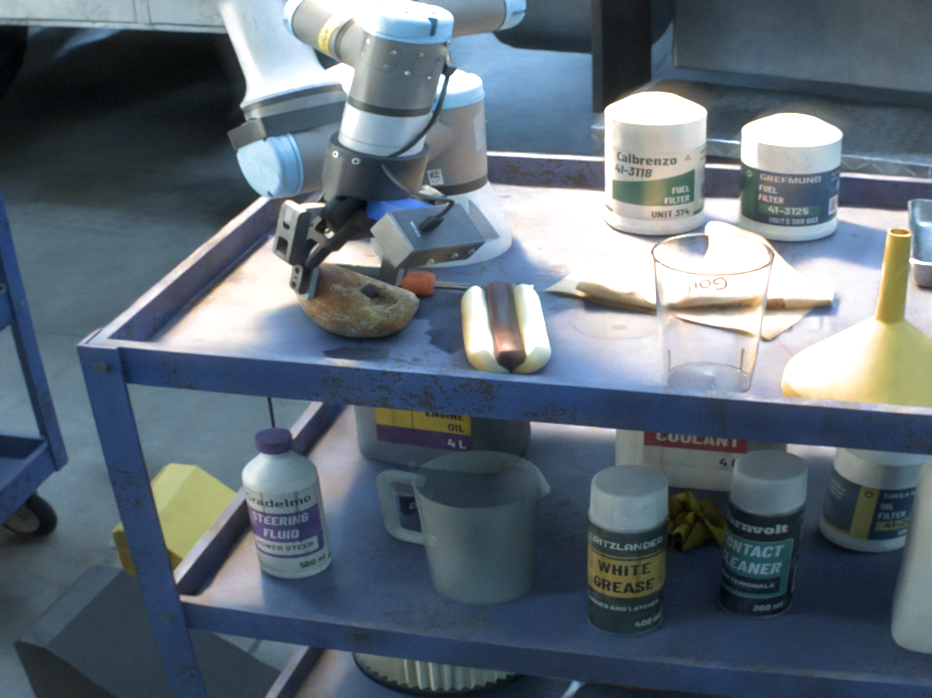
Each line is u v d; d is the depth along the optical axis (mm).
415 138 1157
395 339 1289
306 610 1427
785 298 1309
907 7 2855
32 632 1817
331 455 1701
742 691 1285
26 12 3308
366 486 1637
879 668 1310
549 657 1313
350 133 1158
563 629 1389
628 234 1492
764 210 1451
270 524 1433
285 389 1199
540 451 1696
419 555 1511
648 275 1373
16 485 2161
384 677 1767
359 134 1153
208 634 1965
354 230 1208
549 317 1321
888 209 1542
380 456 1674
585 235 1493
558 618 1406
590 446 1703
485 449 1627
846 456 1439
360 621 1354
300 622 1363
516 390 1146
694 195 1470
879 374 1122
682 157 1436
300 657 1774
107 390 1239
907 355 1125
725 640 1363
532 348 1181
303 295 1240
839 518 1474
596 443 1709
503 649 1320
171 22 3166
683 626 1386
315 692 1763
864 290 1355
